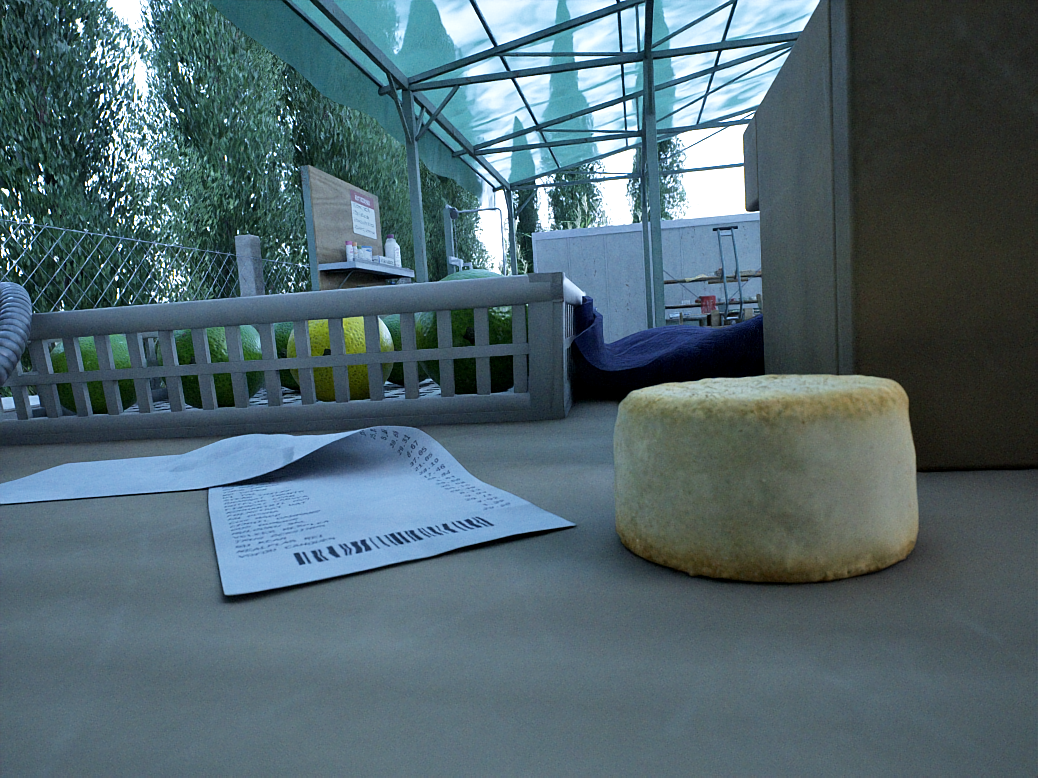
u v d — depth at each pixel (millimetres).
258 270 3483
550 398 328
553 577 125
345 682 93
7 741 84
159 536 171
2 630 118
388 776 72
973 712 76
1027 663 86
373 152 8897
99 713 89
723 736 75
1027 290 172
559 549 140
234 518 181
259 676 96
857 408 113
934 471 182
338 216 3622
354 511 179
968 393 177
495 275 378
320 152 8882
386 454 234
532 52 5463
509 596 118
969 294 175
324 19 4512
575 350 384
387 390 510
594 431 285
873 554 115
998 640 92
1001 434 177
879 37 172
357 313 334
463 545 143
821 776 68
